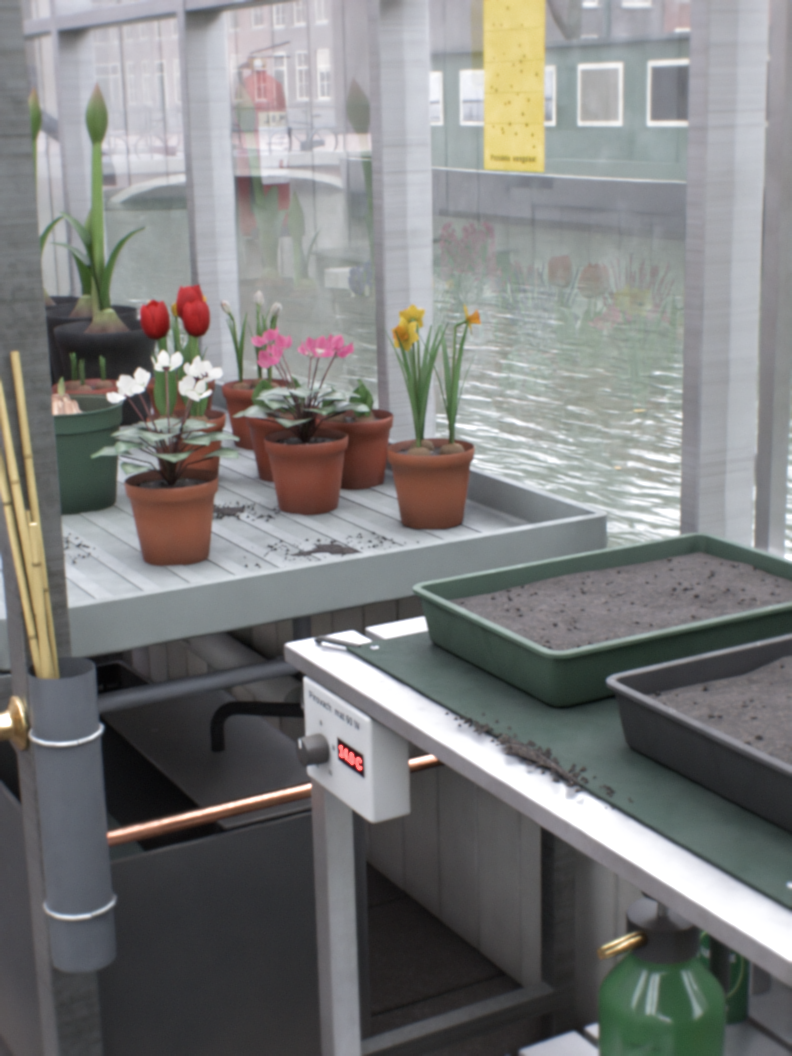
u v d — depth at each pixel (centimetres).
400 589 195.8
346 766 147.4
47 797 157.5
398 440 265.2
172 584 200.9
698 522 198.7
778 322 172.0
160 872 198.4
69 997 169.4
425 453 220.7
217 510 235.1
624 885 222.7
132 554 214.7
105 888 161.5
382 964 259.2
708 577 157.8
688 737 119.6
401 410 264.3
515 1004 222.5
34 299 152.2
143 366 299.1
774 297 171.5
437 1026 217.6
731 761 115.7
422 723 135.2
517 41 150.3
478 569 200.7
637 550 164.6
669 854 110.9
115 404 243.0
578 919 234.3
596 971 232.1
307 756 149.2
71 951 161.1
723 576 157.9
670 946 156.9
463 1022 218.7
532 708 136.8
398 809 145.7
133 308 328.9
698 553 166.6
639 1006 157.5
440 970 257.0
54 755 155.9
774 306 171.7
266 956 208.4
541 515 221.1
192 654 356.1
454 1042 218.6
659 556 165.9
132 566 209.1
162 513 205.7
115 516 234.7
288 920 208.9
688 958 157.9
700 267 191.1
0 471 153.8
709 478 198.0
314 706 151.7
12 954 225.2
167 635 182.2
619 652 136.7
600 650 134.9
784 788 111.1
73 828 157.8
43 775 157.1
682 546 167.2
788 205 169.3
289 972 210.7
